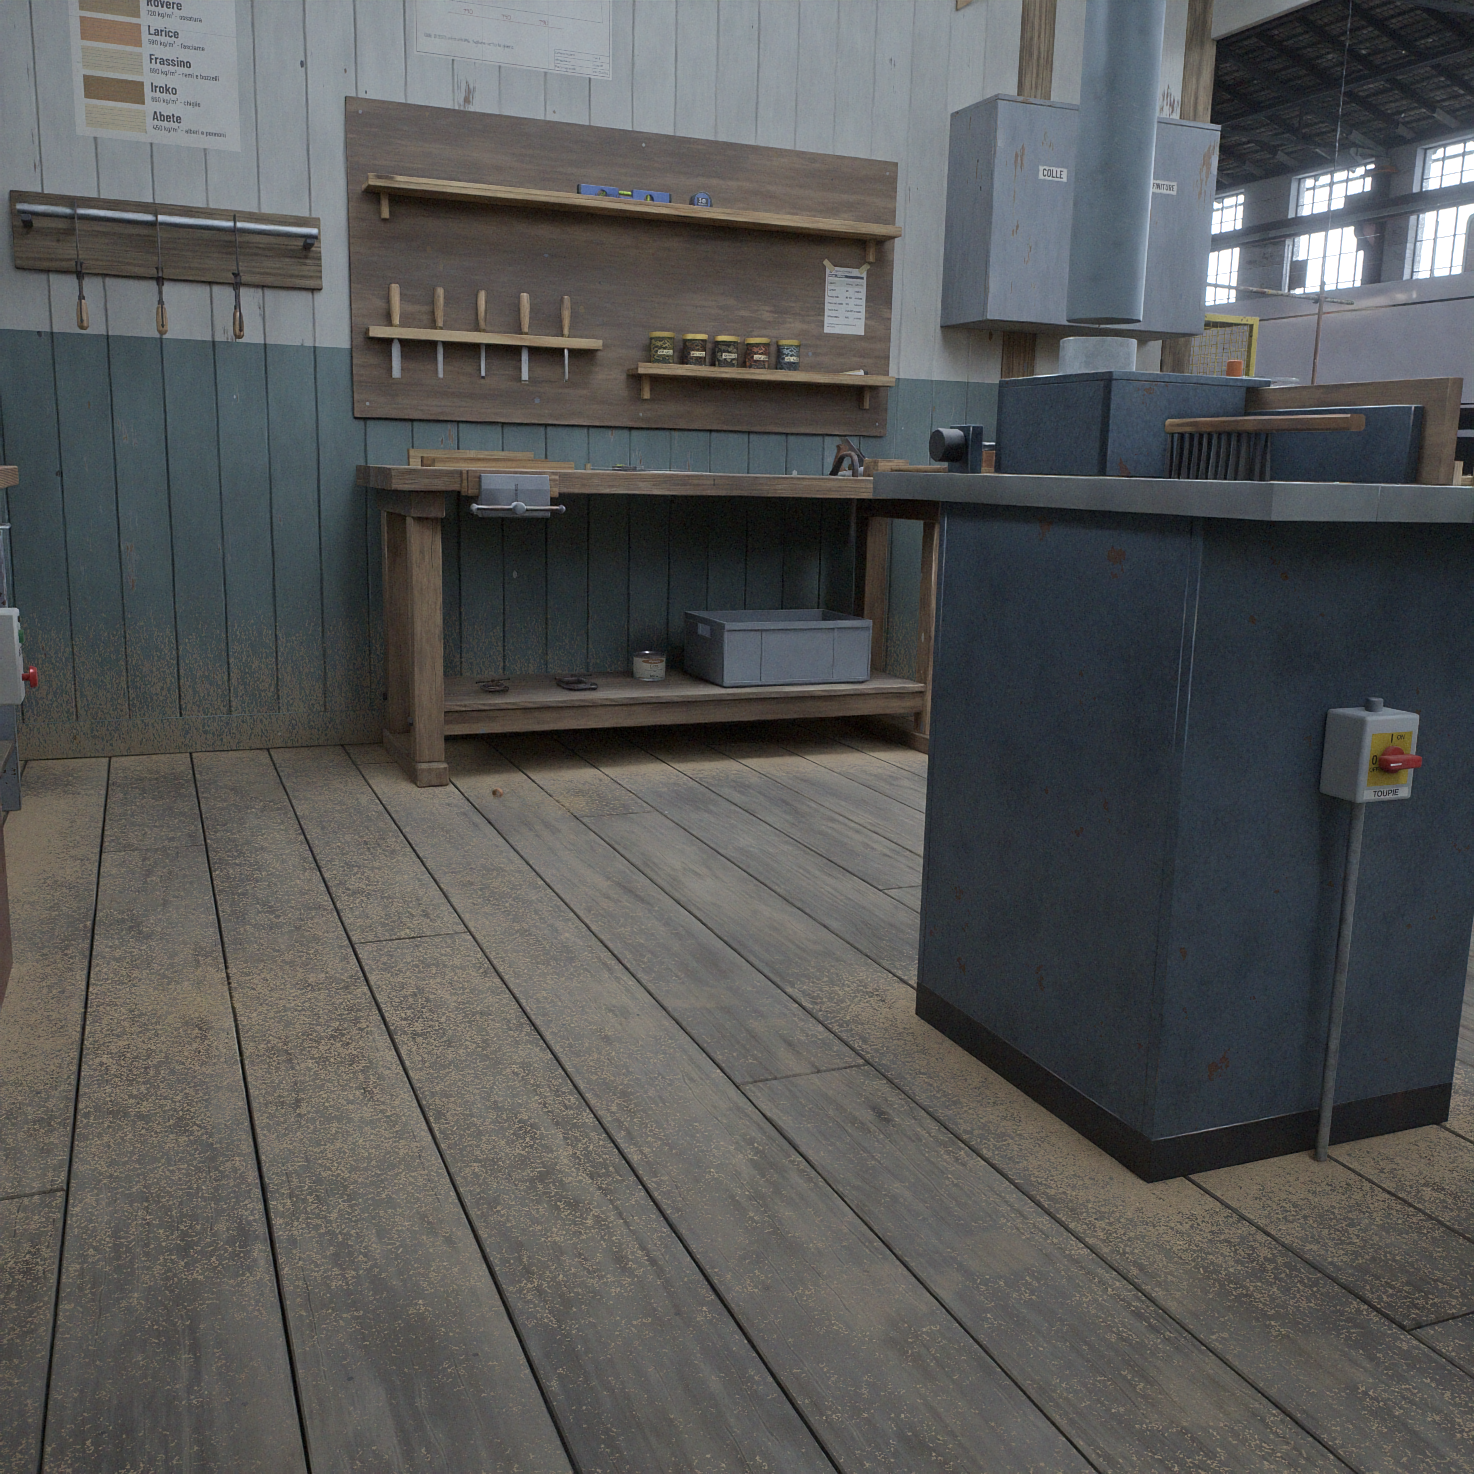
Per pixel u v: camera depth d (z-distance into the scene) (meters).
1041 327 4.892
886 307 4.844
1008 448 1.983
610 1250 1.622
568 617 4.629
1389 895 1.876
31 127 3.810
